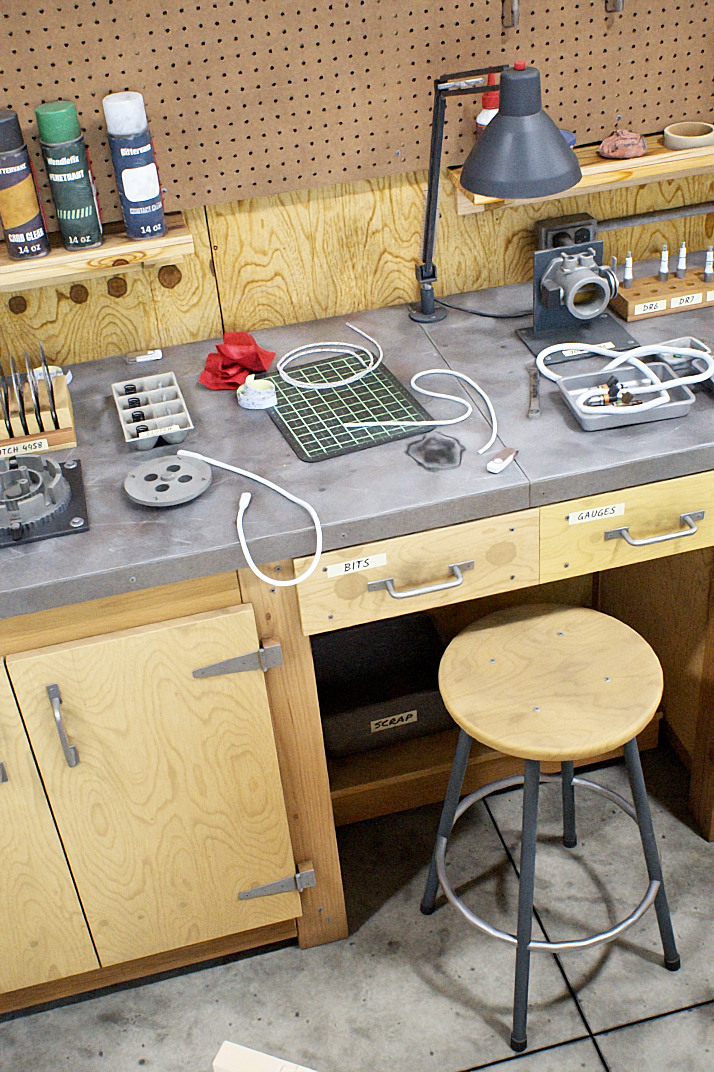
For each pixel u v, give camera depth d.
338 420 1.900
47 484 1.773
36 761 1.795
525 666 1.830
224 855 1.975
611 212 2.246
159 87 1.912
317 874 2.085
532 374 1.967
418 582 1.770
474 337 2.102
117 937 2.017
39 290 2.064
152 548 1.662
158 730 1.800
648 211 2.263
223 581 1.711
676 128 2.134
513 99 1.504
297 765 1.936
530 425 1.848
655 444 1.777
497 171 1.521
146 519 1.721
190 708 1.792
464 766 1.983
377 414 1.905
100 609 1.686
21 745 1.753
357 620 1.780
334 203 2.108
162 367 2.102
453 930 2.194
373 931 2.205
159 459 1.813
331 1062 2.004
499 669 1.828
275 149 2.008
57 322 2.101
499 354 2.043
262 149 2.003
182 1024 2.082
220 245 2.098
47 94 1.877
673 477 1.789
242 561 1.676
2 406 1.848
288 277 2.160
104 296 2.097
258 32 1.904
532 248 2.246
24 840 1.852
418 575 1.763
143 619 1.713
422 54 1.983
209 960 2.182
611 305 2.153
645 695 1.756
